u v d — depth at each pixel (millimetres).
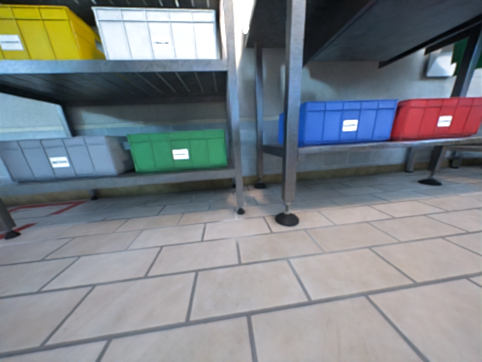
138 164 641
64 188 581
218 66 526
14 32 484
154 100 909
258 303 318
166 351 253
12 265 466
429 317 278
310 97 1021
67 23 491
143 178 604
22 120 873
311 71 976
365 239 490
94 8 488
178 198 951
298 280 364
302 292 335
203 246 501
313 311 298
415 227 535
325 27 659
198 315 302
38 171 605
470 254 409
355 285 344
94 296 353
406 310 290
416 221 570
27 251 527
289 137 514
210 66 523
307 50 802
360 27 597
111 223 687
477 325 263
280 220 602
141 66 501
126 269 426
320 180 1156
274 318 290
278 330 272
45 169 606
